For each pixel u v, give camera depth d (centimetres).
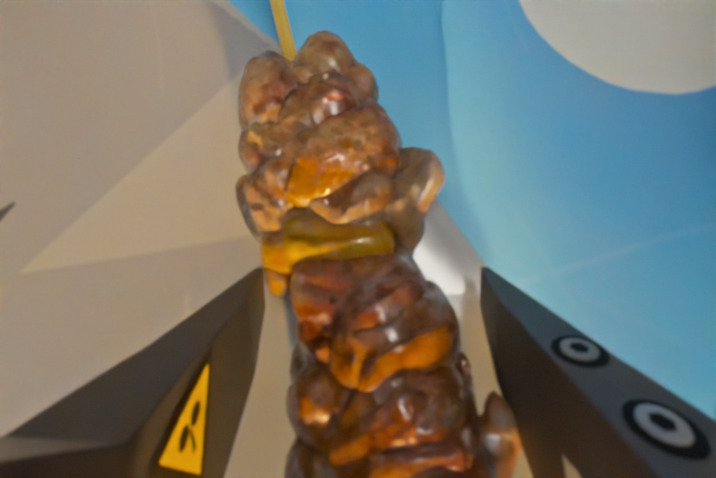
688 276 10.9
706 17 14.6
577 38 14.8
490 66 14.7
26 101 16.0
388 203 10.5
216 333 8.2
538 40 15.0
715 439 5.5
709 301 10.6
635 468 5.4
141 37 16.9
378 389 8.4
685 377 9.9
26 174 14.5
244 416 10.5
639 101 13.4
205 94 15.4
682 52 14.1
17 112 15.7
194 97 15.3
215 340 8.1
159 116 15.1
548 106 13.8
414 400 8.2
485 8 15.9
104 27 17.3
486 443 8.2
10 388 11.3
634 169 12.4
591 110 13.5
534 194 12.5
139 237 13.1
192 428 7.1
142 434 6.0
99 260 12.8
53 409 6.2
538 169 12.8
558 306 10.9
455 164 13.2
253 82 12.7
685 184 12.0
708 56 13.9
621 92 13.7
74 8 18.0
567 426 6.7
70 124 15.3
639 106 13.4
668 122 13.0
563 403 6.8
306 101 12.0
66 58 16.7
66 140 15.0
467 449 7.8
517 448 8.2
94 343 11.7
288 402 9.1
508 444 8.2
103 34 17.1
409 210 10.8
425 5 16.2
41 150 14.9
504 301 8.9
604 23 15.0
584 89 13.9
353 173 10.9
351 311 9.2
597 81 14.0
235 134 14.5
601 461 5.9
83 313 12.1
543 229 12.0
